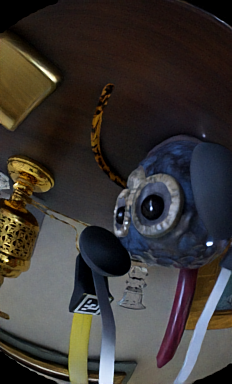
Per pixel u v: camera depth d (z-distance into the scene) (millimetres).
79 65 73
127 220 93
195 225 72
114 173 169
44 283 341
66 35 53
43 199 304
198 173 51
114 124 112
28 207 284
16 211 151
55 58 68
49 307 319
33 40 51
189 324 221
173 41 52
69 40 57
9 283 304
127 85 83
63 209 331
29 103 98
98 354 292
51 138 138
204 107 83
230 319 189
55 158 166
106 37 55
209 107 82
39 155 166
